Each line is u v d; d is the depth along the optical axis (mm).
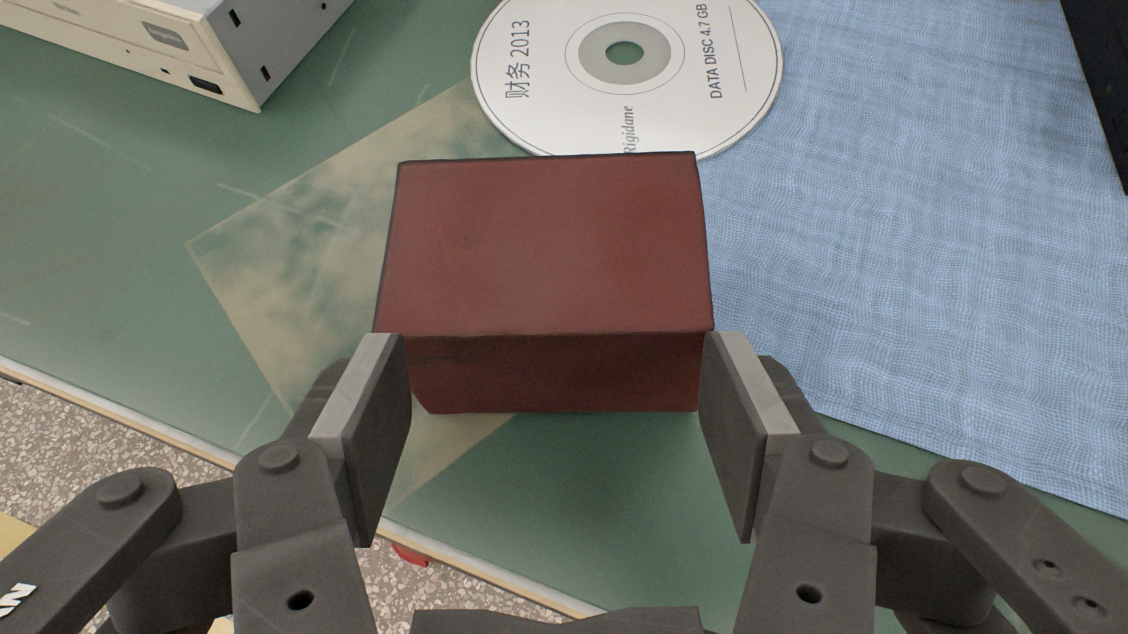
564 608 164
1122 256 201
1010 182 216
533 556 168
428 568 922
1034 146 223
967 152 223
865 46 249
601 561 167
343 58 259
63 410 1058
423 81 251
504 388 168
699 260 144
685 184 155
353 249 215
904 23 254
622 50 255
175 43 228
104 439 1031
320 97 249
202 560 85
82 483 999
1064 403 180
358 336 200
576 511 173
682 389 165
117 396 193
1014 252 203
